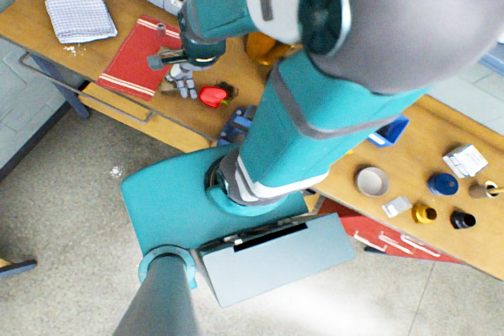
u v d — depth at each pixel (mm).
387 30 130
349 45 142
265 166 311
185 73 588
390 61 141
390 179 1215
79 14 1016
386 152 1240
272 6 209
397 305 2051
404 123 1220
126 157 1882
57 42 1046
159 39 1130
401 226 1177
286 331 1855
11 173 1722
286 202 593
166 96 1088
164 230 531
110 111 1726
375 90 167
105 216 1779
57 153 1800
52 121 1783
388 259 2113
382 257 2107
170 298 202
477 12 123
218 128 1104
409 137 1282
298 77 200
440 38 130
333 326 1925
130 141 1909
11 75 1304
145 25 1129
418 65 141
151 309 173
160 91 1065
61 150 1808
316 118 200
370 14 129
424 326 2059
